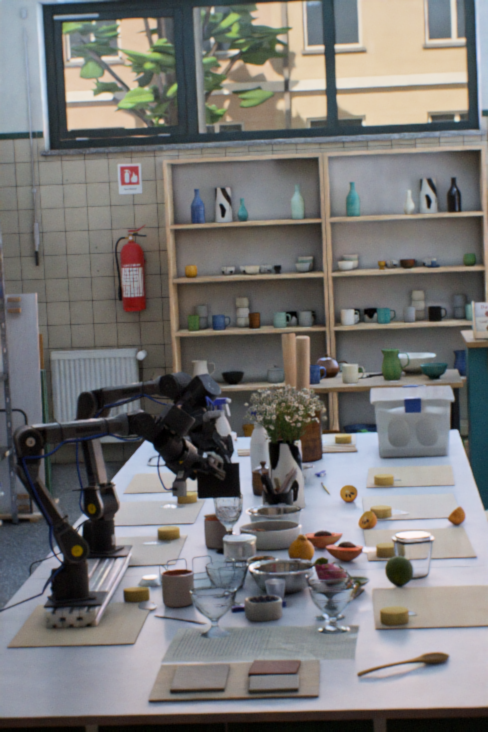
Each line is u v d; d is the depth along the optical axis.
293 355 6.650
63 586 4.309
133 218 11.721
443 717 3.566
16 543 9.330
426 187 11.434
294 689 3.624
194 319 11.535
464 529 5.192
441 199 11.552
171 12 11.719
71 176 11.721
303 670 3.781
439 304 11.625
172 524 5.488
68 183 11.727
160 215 11.706
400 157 11.542
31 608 4.479
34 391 9.942
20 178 11.747
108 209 11.727
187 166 11.648
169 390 4.664
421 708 3.502
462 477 6.093
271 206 11.636
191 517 5.572
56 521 4.288
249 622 4.236
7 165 11.744
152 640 4.111
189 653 3.981
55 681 3.807
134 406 11.723
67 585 4.312
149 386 4.712
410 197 11.381
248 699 3.608
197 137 11.803
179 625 4.238
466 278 11.595
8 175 11.750
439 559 4.826
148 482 6.261
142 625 4.240
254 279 11.403
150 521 5.537
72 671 3.879
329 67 11.693
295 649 3.974
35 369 9.937
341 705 3.540
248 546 4.824
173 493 4.412
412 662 3.791
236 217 11.660
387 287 11.638
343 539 5.149
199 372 11.630
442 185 11.542
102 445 11.898
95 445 4.862
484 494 9.382
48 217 11.761
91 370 11.718
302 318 11.481
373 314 11.561
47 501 4.282
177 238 11.703
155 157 11.668
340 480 6.145
